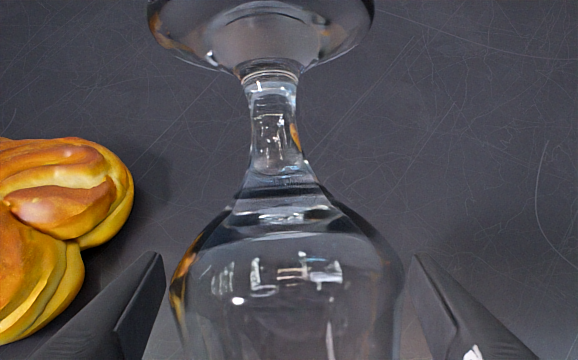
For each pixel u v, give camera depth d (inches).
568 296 11.24
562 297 11.23
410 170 12.89
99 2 16.08
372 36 15.28
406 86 14.29
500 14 15.80
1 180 10.71
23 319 9.88
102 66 14.71
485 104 13.96
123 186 11.61
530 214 12.26
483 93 14.16
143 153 13.16
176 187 12.65
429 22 15.60
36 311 10.07
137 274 4.57
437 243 11.88
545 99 14.06
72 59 14.85
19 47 15.06
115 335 3.79
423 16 15.73
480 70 14.60
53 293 10.43
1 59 14.80
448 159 13.06
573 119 13.72
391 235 11.99
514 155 13.12
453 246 11.84
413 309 11.09
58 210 10.34
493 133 13.47
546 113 13.81
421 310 4.94
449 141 13.34
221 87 14.28
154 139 13.38
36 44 15.14
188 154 13.14
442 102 14.00
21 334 10.24
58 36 15.32
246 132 13.49
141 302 4.38
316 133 13.48
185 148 13.24
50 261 10.24
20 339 10.45
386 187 12.65
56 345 3.50
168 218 12.22
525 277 11.46
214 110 13.86
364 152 13.17
